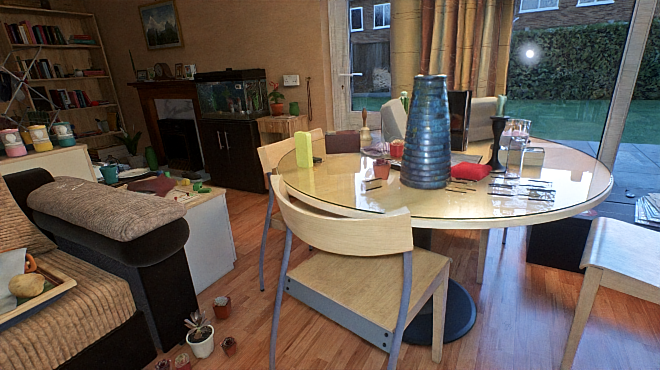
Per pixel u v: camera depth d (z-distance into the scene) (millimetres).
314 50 2674
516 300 1570
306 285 1050
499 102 1012
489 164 1082
